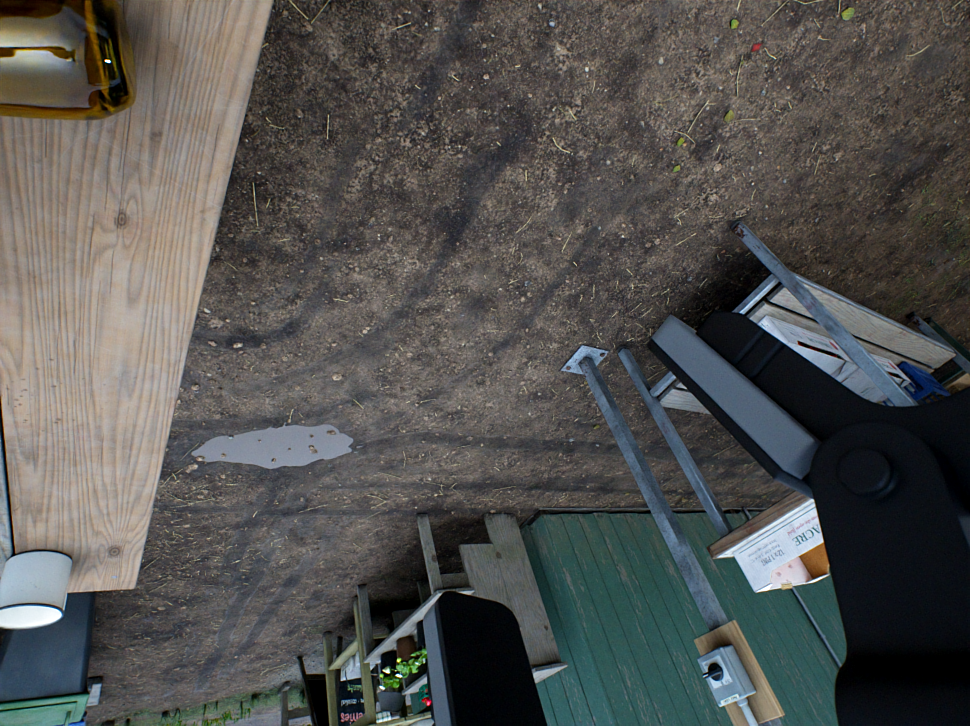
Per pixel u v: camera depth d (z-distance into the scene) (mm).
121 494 693
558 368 2134
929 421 56
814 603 3874
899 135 1675
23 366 503
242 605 3069
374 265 1514
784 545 1479
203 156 406
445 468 2492
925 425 56
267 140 1176
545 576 2993
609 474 3049
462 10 1086
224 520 2318
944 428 54
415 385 1972
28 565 717
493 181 1414
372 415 2039
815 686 3279
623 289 1881
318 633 3800
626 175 1514
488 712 99
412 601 3809
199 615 3014
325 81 1118
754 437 68
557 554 2960
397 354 1810
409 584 3531
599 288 1843
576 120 1342
